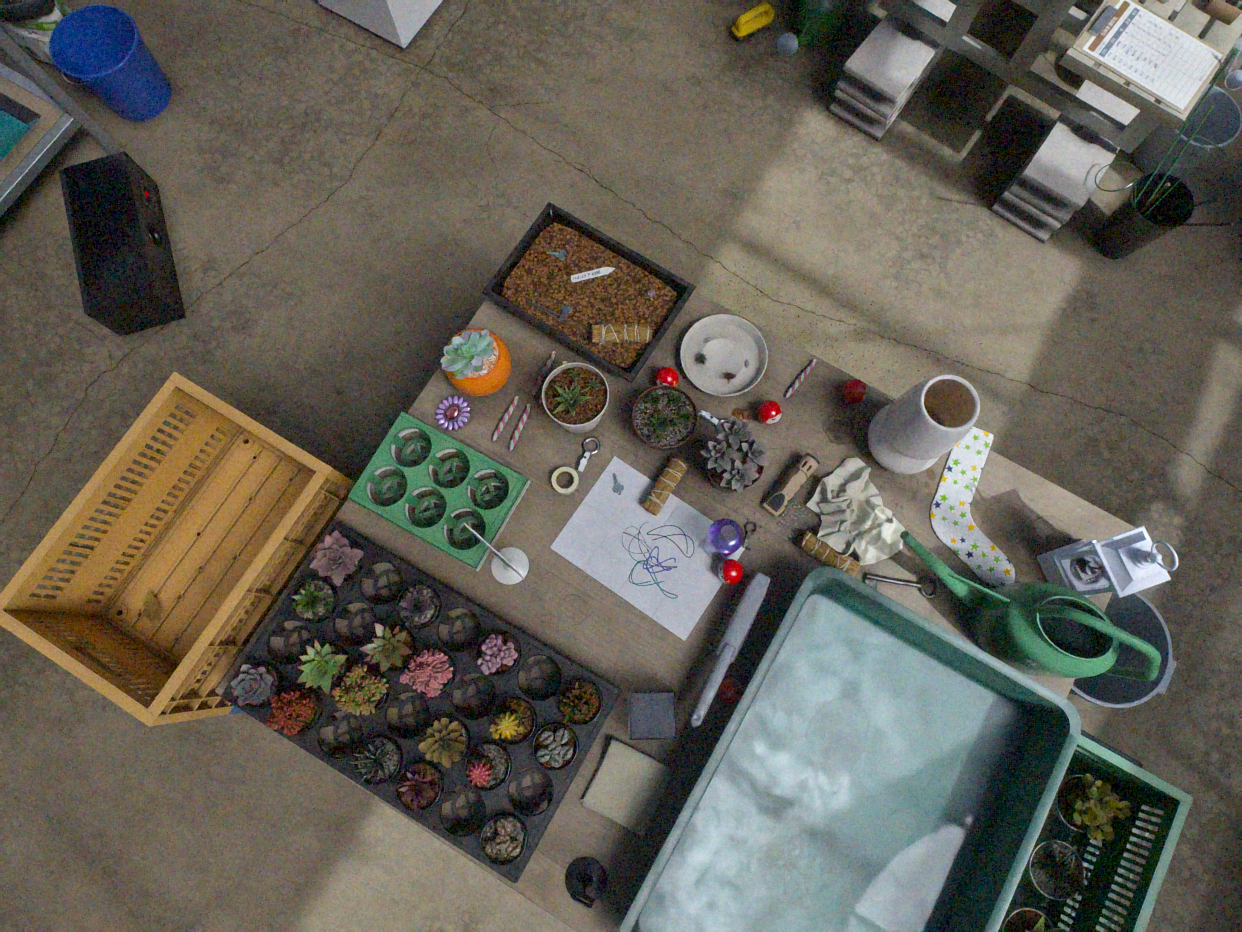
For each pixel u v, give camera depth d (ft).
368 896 6.459
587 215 7.998
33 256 7.866
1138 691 6.175
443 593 4.465
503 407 4.916
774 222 7.986
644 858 4.288
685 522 4.736
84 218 7.367
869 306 7.763
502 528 4.617
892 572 4.673
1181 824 5.189
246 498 5.490
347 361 7.604
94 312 7.166
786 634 4.230
